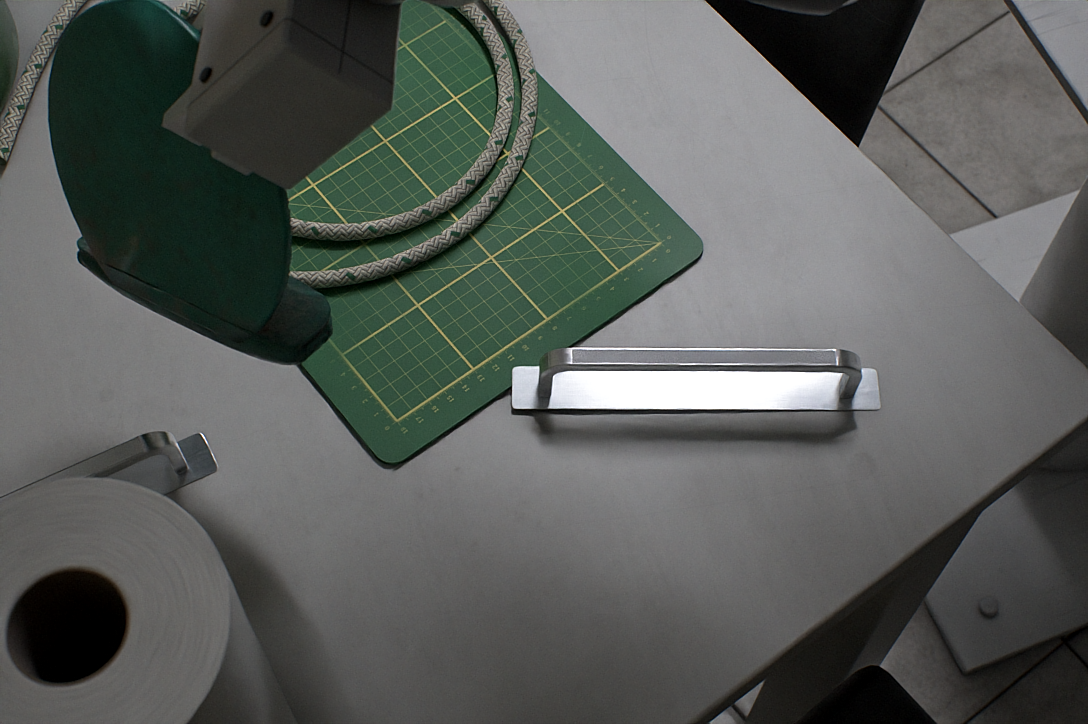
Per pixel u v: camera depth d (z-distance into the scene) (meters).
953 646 1.534
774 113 0.928
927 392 0.843
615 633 0.779
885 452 0.826
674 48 0.949
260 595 0.787
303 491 0.813
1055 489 1.611
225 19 0.579
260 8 0.556
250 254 0.670
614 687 0.767
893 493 0.816
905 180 1.802
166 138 0.661
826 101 0.978
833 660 1.187
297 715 0.759
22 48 0.945
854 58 0.940
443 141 0.912
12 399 0.836
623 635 0.779
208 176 0.659
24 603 0.549
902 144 1.825
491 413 0.835
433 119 0.919
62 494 0.563
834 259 0.881
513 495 0.813
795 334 0.859
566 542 0.801
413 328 0.854
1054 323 1.438
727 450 0.826
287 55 0.531
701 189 0.902
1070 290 1.391
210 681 0.531
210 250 0.683
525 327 0.855
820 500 0.813
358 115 0.555
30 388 0.839
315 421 0.832
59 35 0.943
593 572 0.794
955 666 1.537
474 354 0.847
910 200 0.900
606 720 0.759
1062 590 1.561
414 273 0.870
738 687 0.768
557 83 0.936
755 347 0.855
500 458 0.823
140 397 0.837
